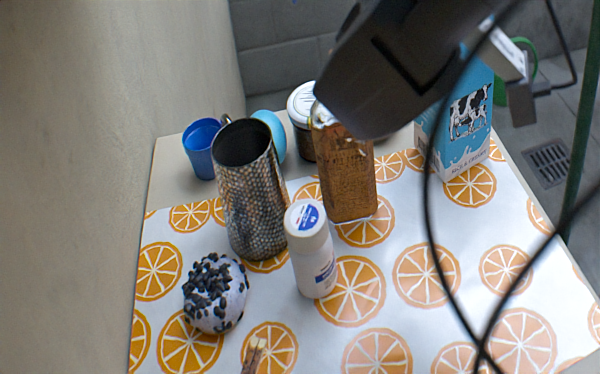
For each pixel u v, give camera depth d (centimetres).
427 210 21.2
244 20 209.6
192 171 62.1
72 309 31.2
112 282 41.0
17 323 22.7
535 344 45.4
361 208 57.0
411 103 39.1
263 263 51.7
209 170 60.4
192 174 61.7
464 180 64.1
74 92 40.5
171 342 41.9
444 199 61.3
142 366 39.0
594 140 207.2
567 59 41.9
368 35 36.6
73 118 39.4
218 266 47.0
